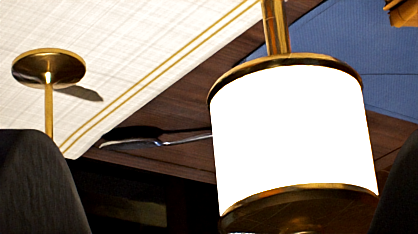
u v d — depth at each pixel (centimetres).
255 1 72.6
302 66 47.0
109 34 75.0
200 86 84.5
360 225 47.8
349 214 46.0
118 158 96.9
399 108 91.8
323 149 45.1
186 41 77.0
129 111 87.3
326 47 79.8
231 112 47.4
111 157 96.6
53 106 85.1
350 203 44.9
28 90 82.0
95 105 85.7
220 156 47.7
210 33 76.2
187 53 78.8
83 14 72.0
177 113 88.9
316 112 46.0
